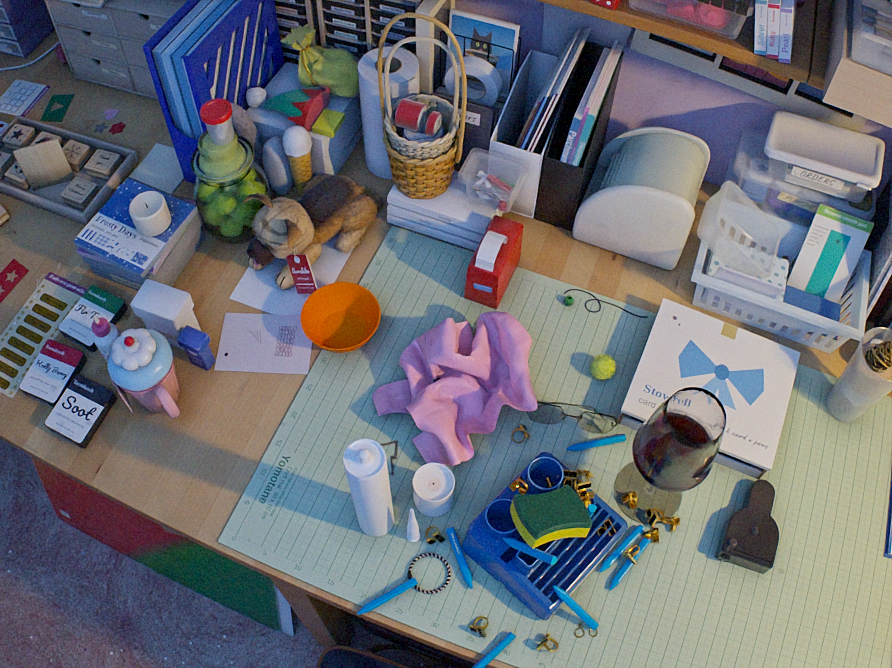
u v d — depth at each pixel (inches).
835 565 41.99
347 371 48.53
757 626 40.24
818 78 37.79
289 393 47.78
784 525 43.40
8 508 72.78
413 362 47.10
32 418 46.31
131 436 45.94
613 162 52.70
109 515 66.20
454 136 49.57
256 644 67.10
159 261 48.48
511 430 46.62
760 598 41.10
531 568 39.31
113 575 69.84
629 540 42.63
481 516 41.23
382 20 51.40
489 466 45.39
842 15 36.55
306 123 51.60
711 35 39.02
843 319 51.28
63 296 51.23
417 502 42.97
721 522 43.57
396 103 49.83
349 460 36.35
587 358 49.28
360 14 51.61
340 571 41.92
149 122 60.22
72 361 47.63
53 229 54.38
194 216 51.39
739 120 52.36
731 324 50.91
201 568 65.21
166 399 43.25
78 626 66.93
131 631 67.06
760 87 48.42
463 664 62.69
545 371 48.75
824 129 47.39
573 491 40.74
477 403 46.73
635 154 50.95
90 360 48.66
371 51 51.39
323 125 52.33
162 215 48.10
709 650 39.61
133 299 46.51
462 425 45.65
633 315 51.02
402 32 51.57
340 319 50.32
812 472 45.17
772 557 41.14
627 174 50.04
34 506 73.08
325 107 53.62
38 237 53.98
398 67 51.50
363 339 49.38
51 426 45.17
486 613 40.83
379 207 55.59
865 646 39.32
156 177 56.89
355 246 53.74
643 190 48.14
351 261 53.07
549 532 38.50
